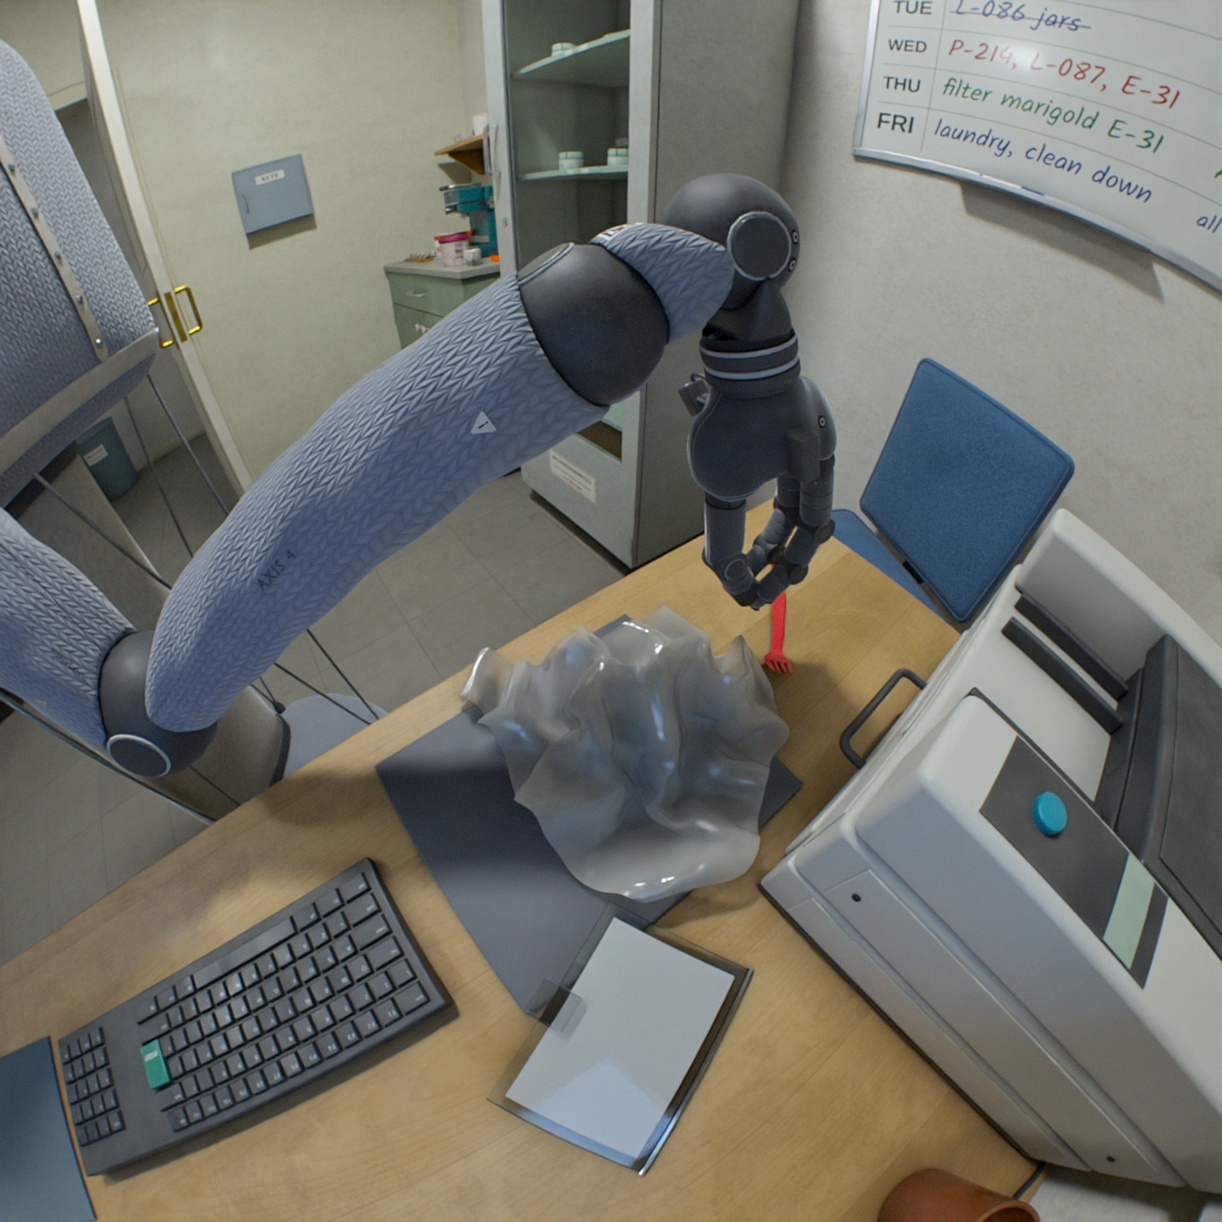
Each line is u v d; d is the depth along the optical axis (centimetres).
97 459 198.9
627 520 137.7
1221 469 38.6
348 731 104.3
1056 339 56.0
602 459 131.4
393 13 79.1
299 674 136.0
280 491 20.4
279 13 57.1
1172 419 43.6
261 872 33.3
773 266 17.9
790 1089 24.3
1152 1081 7.5
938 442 81.0
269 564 21.5
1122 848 12.4
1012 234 50.4
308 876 33.6
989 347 68.7
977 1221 10.6
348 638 144.9
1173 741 15.6
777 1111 23.3
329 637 145.2
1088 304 46.8
